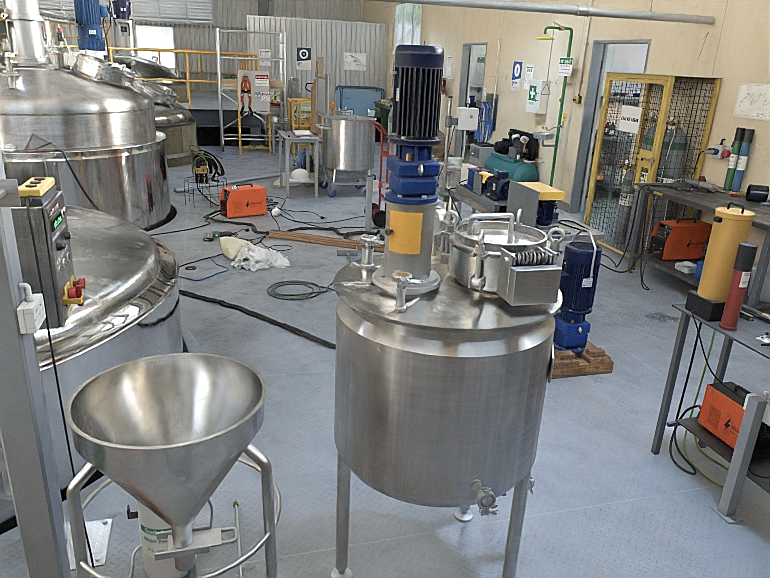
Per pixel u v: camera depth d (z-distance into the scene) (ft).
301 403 11.682
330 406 11.627
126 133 21.067
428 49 5.687
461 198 17.102
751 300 15.539
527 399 6.327
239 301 16.282
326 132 28.079
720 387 9.982
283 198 27.957
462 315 5.983
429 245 6.408
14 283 5.540
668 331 15.672
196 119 41.467
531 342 6.122
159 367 5.739
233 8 57.029
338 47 51.876
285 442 10.492
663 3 21.428
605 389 12.708
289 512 8.901
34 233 6.306
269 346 13.878
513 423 6.299
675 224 18.967
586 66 25.887
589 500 9.436
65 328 8.885
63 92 19.624
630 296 17.953
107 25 52.937
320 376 12.691
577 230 14.075
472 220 6.891
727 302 8.972
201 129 59.845
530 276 6.027
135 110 21.328
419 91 5.796
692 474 10.133
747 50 18.249
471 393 5.964
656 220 20.840
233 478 9.552
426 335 5.901
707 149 19.179
